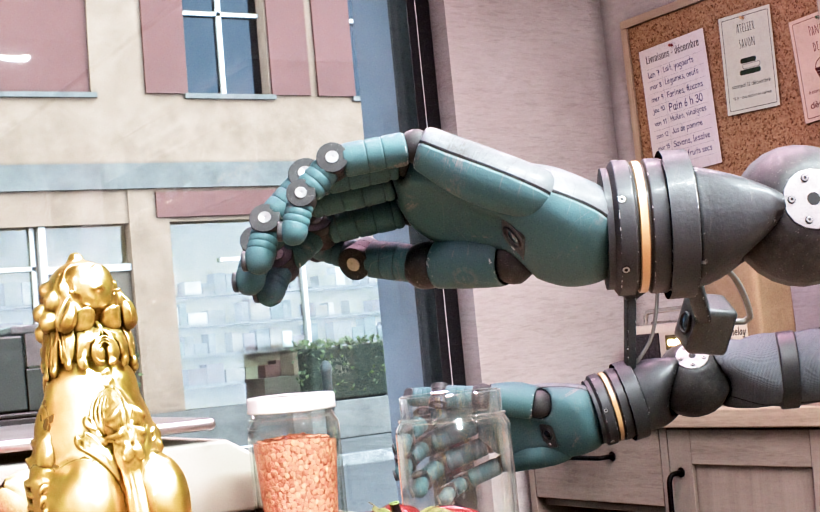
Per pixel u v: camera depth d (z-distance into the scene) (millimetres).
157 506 523
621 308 2950
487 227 572
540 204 537
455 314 2781
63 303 531
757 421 2129
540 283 2835
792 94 2515
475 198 545
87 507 504
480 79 2813
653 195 535
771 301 2204
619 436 1015
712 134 2708
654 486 2377
